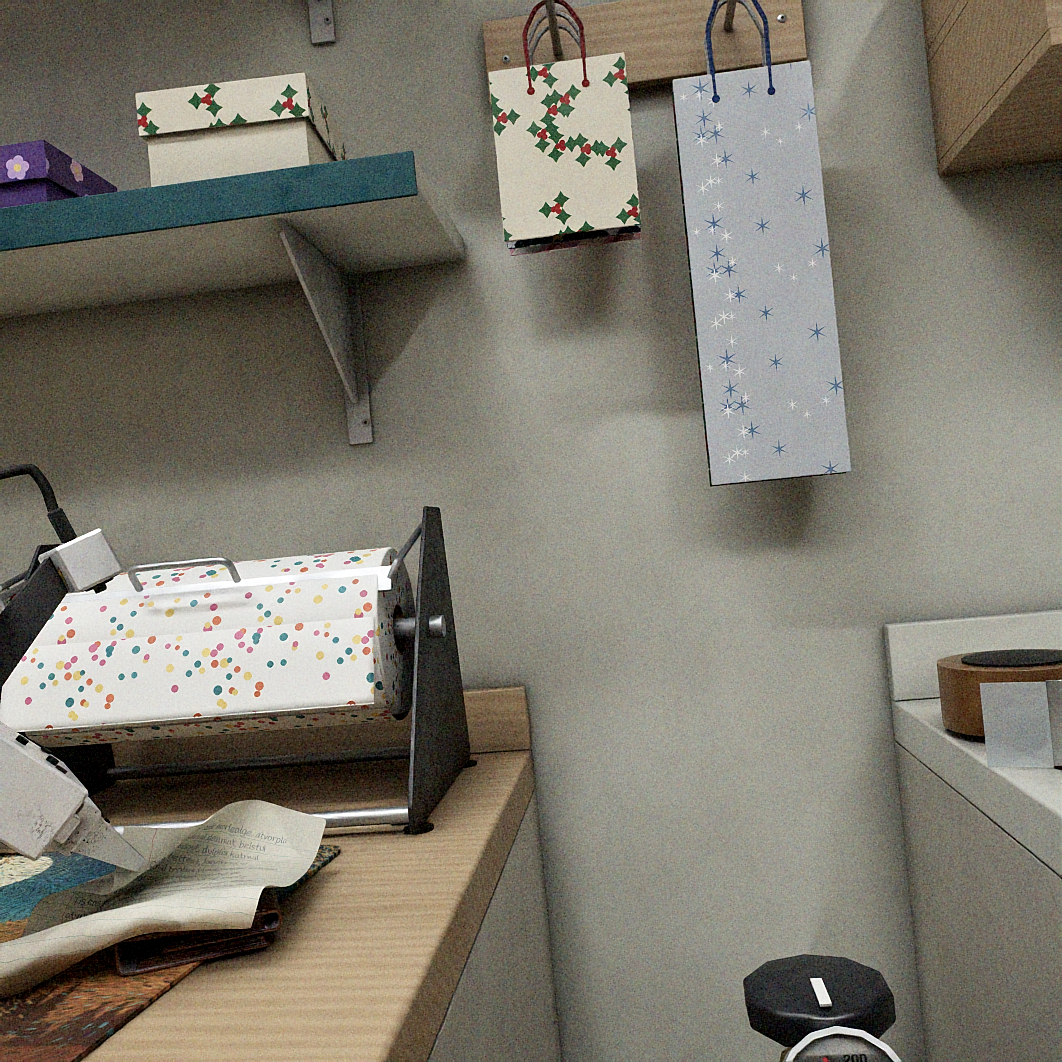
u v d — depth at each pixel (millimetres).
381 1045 418
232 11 1021
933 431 947
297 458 1014
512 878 784
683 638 972
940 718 842
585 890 982
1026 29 724
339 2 1009
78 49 1039
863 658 954
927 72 947
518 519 989
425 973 490
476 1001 602
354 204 805
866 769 953
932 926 874
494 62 974
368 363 1006
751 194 890
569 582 984
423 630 800
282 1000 469
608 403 980
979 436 942
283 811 641
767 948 964
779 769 962
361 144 1006
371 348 1005
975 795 718
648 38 957
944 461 946
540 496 987
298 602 782
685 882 972
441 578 892
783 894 962
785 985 371
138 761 1011
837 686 956
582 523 983
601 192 882
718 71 952
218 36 1023
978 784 709
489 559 993
